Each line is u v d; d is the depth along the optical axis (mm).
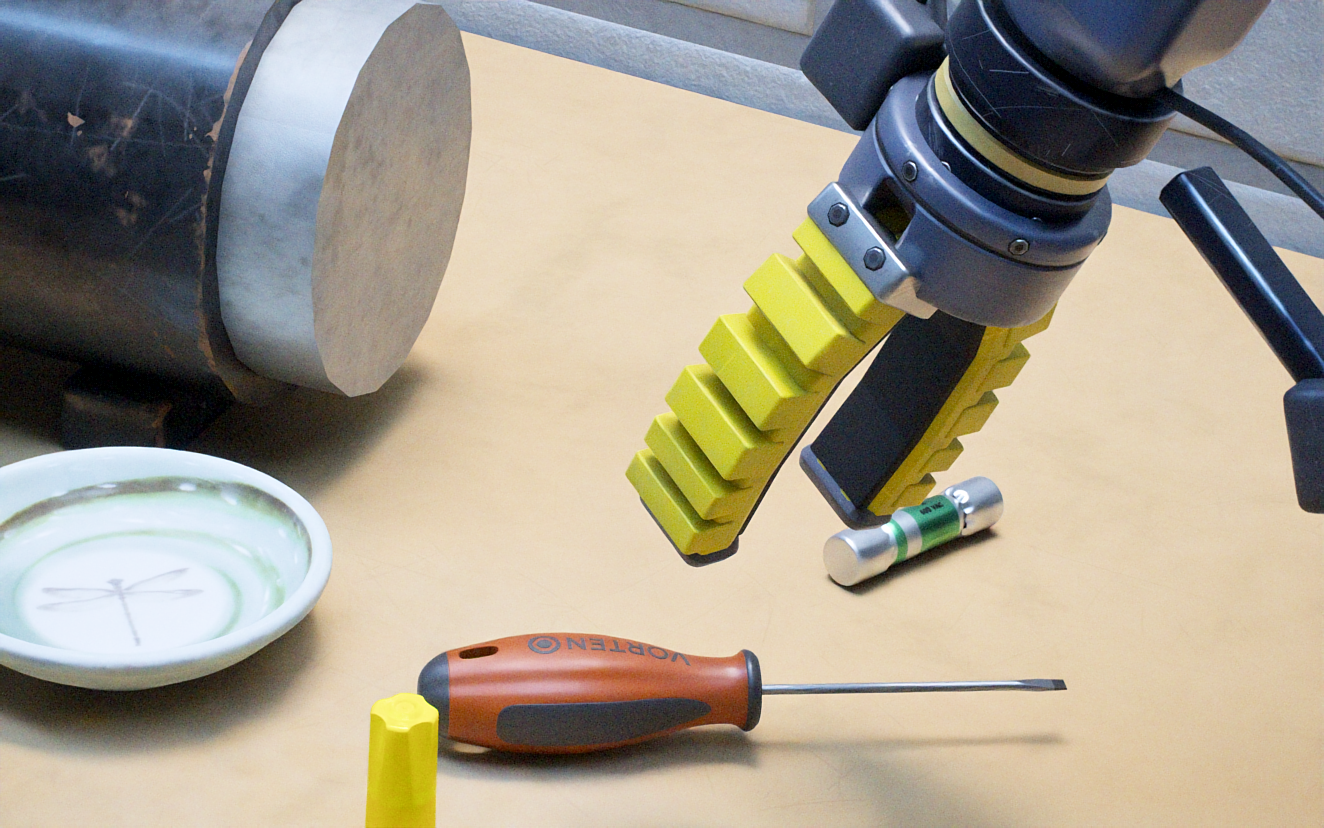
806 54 641
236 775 700
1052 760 726
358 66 761
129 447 776
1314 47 958
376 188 787
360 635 753
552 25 1085
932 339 665
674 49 1066
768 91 1054
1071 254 612
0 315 796
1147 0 569
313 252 757
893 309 617
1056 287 619
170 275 763
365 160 776
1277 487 847
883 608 779
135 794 691
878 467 680
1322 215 576
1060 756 727
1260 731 742
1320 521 832
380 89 775
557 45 1087
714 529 645
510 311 909
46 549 759
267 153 758
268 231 759
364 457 829
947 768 720
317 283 764
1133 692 753
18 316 794
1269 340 583
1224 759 731
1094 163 596
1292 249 987
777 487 829
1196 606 790
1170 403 885
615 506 815
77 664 693
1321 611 792
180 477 774
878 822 700
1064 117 589
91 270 772
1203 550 815
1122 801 713
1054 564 803
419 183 814
